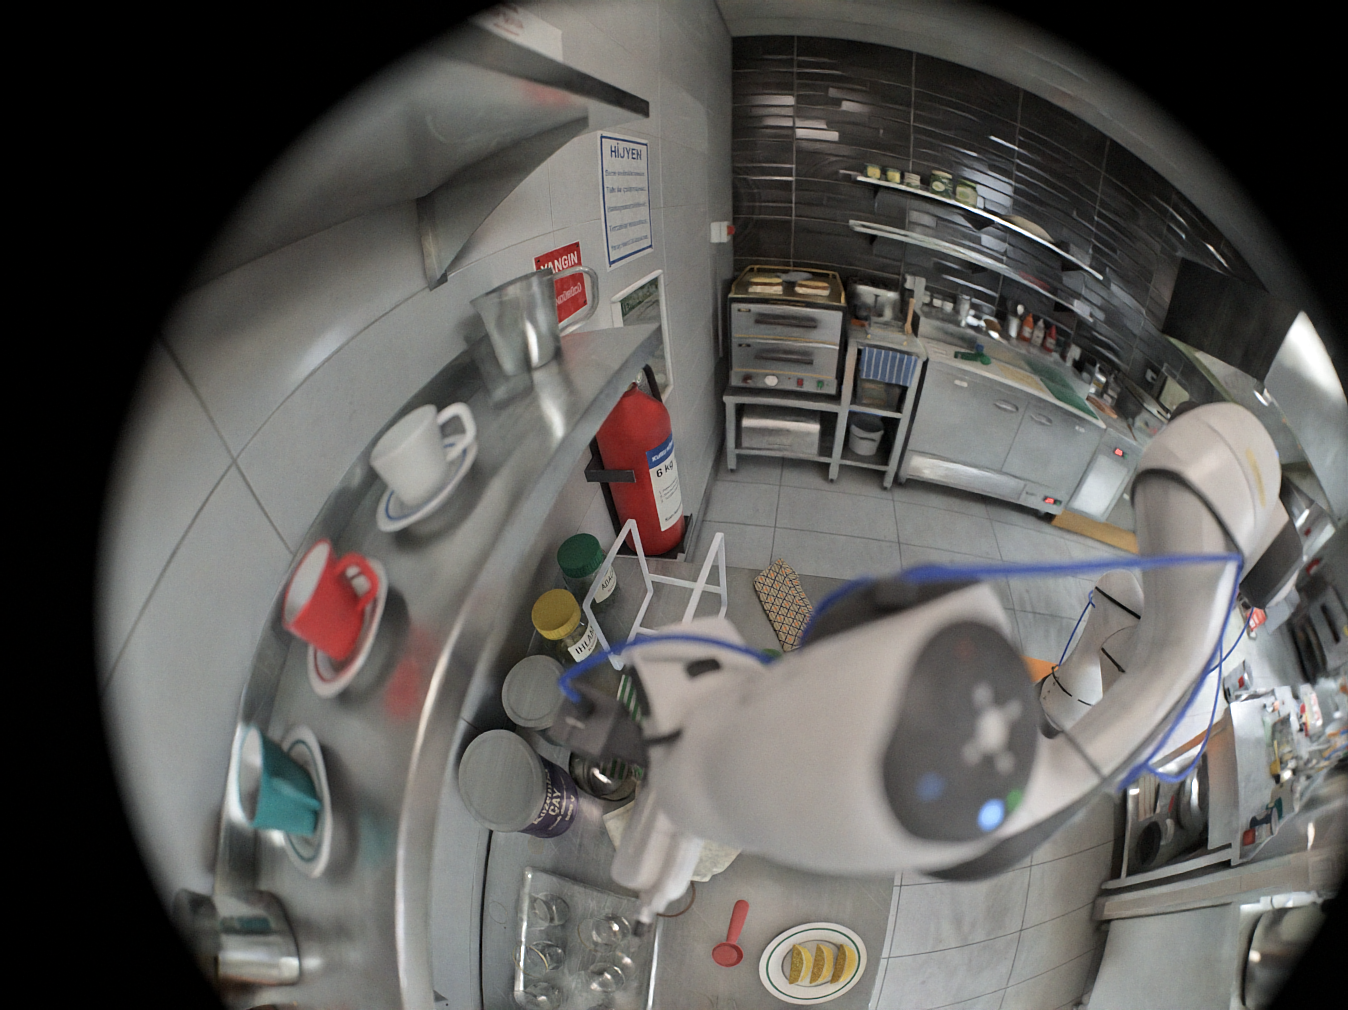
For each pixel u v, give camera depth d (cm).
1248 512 7.2
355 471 23.1
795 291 143.4
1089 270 87.0
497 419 28.9
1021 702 10.7
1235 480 7.5
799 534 200.1
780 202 132.8
